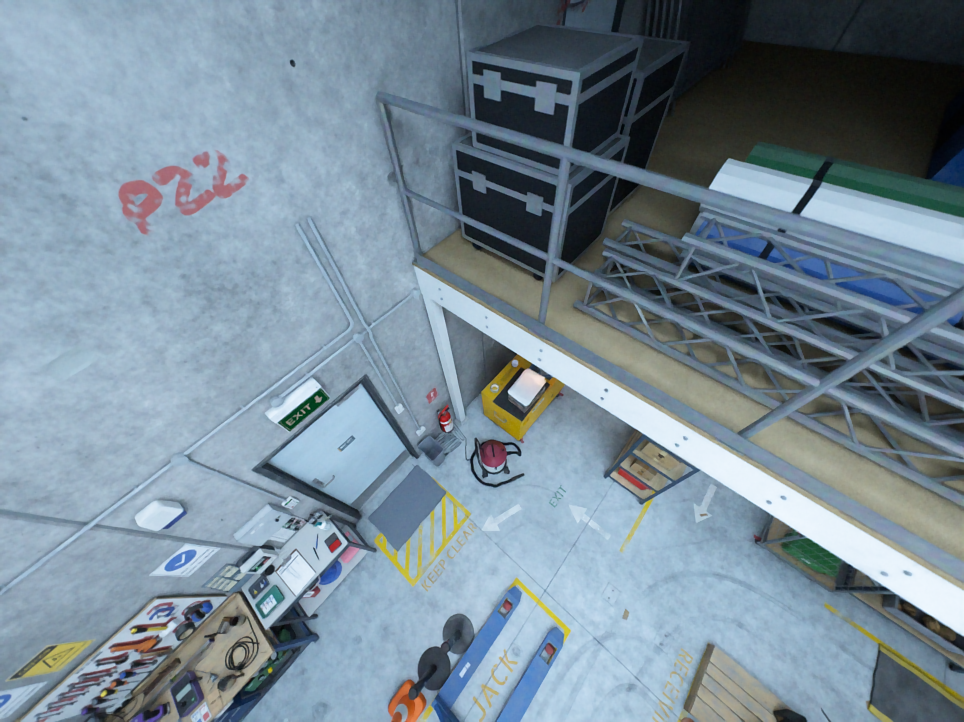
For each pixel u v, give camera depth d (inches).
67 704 82.20
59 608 70.59
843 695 117.71
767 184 71.60
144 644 90.69
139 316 54.98
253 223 60.49
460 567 146.21
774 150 77.57
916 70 151.54
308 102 57.23
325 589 137.29
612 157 70.35
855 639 125.70
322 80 57.11
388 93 66.57
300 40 52.20
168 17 41.55
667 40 78.45
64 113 39.49
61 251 44.91
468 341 149.44
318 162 63.42
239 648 106.93
